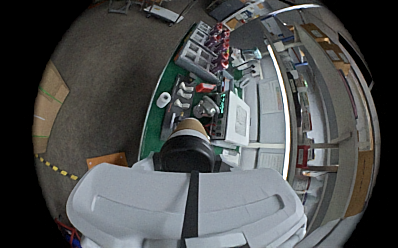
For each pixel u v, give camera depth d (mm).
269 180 80
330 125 453
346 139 147
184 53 429
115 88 774
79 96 437
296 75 427
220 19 1927
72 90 331
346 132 148
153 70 1070
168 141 99
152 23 884
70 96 325
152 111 402
